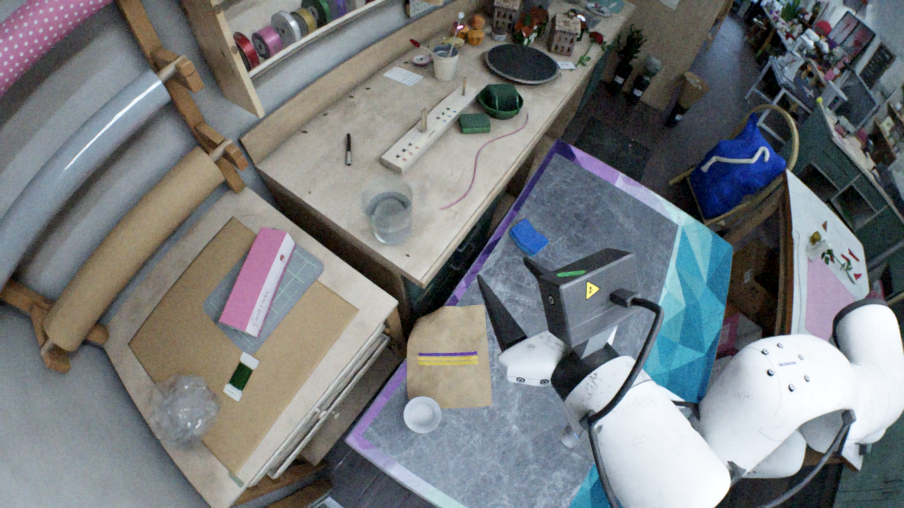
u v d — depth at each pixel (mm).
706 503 123
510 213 1003
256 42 672
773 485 1082
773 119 2742
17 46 187
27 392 348
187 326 748
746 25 4614
